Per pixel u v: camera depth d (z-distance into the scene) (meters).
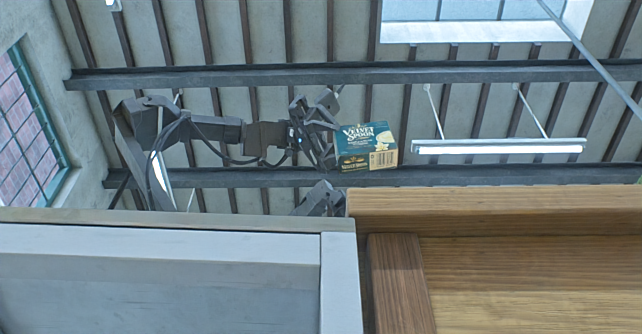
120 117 0.771
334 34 3.035
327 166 0.819
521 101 3.255
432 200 0.423
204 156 3.679
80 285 0.440
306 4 2.916
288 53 3.069
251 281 0.376
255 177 3.622
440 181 3.524
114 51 3.134
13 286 0.444
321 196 1.054
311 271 0.366
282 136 0.910
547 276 0.393
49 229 0.382
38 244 0.370
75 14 2.924
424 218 0.416
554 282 0.388
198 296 0.447
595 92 3.242
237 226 0.388
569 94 3.269
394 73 2.973
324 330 0.319
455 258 0.411
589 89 3.241
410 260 0.401
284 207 4.006
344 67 3.113
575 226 0.419
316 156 0.844
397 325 0.356
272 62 3.167
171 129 0.751
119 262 0.365
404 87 3.266
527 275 0.395
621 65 3.037
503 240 0.424
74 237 0.376
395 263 0.399
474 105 3.343
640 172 3.523
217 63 3.179
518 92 3.269
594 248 0.413
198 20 2.939
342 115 3.420
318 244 0.378
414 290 0.378
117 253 0.365
